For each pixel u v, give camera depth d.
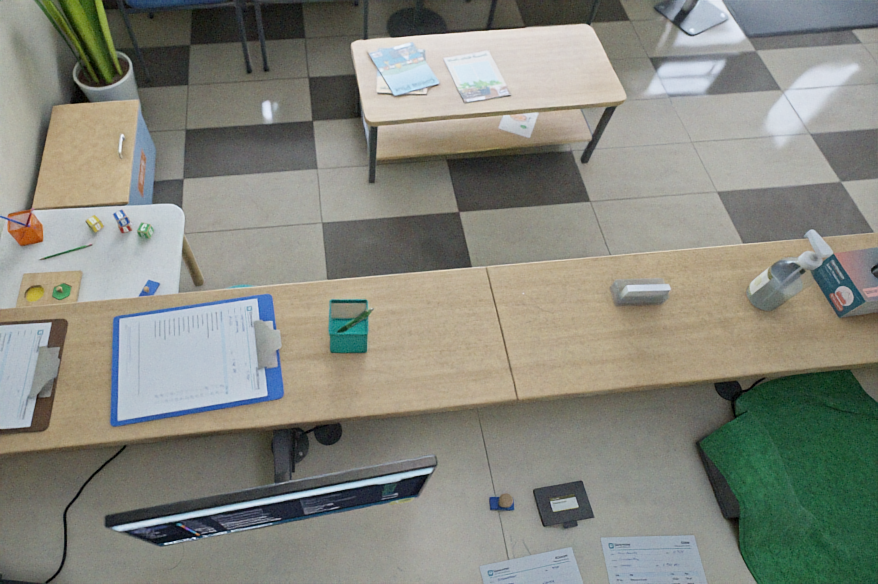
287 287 1.261
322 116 2.967
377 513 1.360
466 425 1.466
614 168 2.846
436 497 1.380
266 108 2.986
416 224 2.656
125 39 3.217
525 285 1.277
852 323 1.251
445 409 1.150
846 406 1.488
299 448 1.417
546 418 1.479
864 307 1.221
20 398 1.124
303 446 1.419
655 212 2.721
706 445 1.388
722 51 3.282
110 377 1.154
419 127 2.736
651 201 2.752
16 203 2.235
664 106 3.061
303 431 1.437
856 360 1.209
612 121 2.999
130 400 1.127
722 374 1.187
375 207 2.697
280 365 1.171
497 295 1.264
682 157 2.891
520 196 2.748
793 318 1.253
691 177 2.830
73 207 2.274
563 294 1.269
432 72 2.529
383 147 2.671
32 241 1.989
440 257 2.573
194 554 1.308
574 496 1.373
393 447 1.435
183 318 1.215
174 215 2.070
